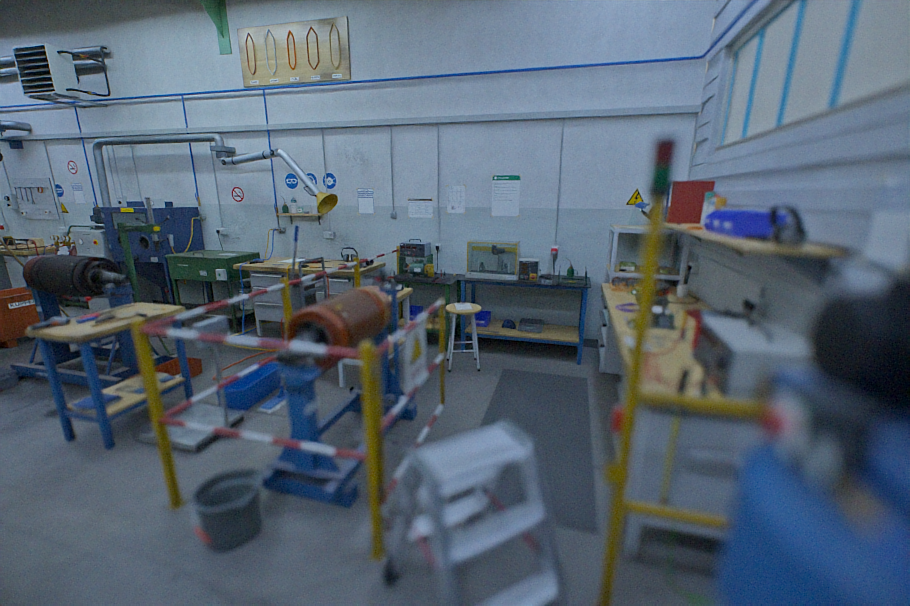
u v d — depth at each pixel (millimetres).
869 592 552
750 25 2821
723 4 3334
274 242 5334
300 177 4470
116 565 1873
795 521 654
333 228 5059
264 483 2226
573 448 2752
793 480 694
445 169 4516
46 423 3024
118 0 5031
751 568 725
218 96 5009
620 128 3975
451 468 1368
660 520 1840
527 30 3969
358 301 2481
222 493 2110
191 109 5153
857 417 617
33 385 3620
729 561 810
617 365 3419
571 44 3903
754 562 717
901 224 1358
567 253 4405
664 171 1193
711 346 1810
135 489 2354
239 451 2707
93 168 5806
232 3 4665
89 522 2116
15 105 5804
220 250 5413
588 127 4045
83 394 3463
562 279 4229
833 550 598
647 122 3904
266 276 4613
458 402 3364
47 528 2077
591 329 4546
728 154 2952
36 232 6431
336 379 3770
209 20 4789
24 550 1948
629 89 3873
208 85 5006
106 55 5275
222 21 4739
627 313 2831
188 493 2325
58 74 4876
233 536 1935
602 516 2174
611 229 4060
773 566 674
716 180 3226
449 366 3932
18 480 2423
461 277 4304
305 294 3554
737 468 1691
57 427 2973
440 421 3079
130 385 3064
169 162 5443
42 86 5001
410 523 1579
